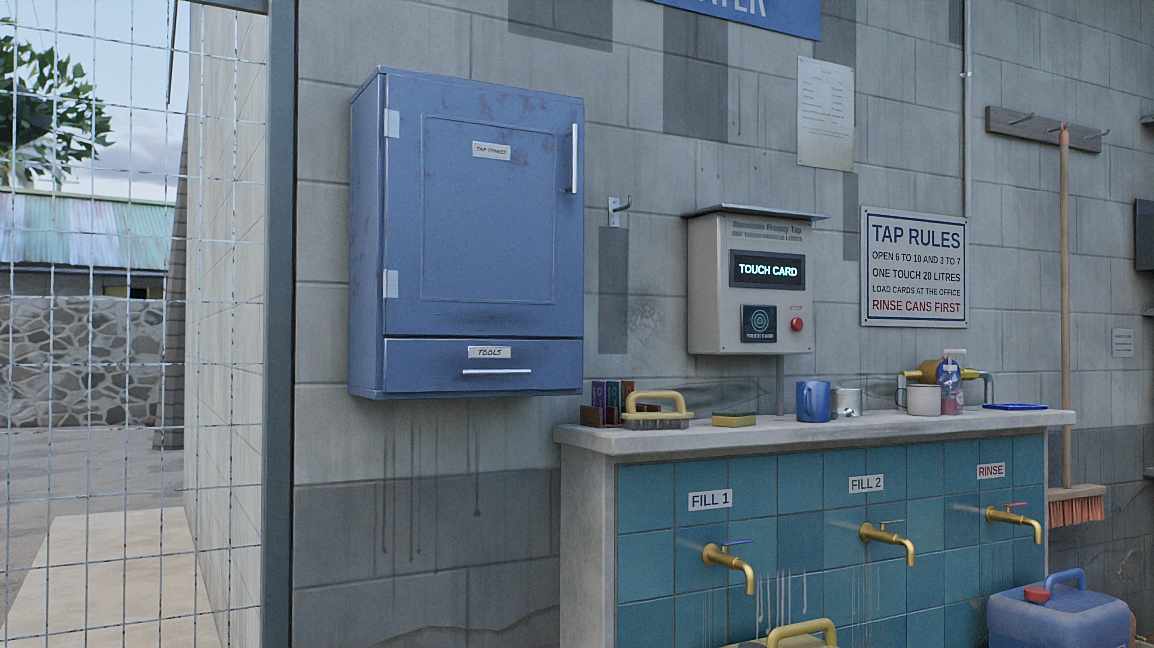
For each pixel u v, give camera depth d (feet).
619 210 6.292
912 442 6.959
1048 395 8.934
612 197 6.380
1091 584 9.262
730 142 6.929
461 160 4.964
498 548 5.899
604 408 5.892
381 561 5.503
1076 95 9.240
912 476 6.943
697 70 6.777
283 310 5.245
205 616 10.652
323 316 5.345
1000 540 7.486
